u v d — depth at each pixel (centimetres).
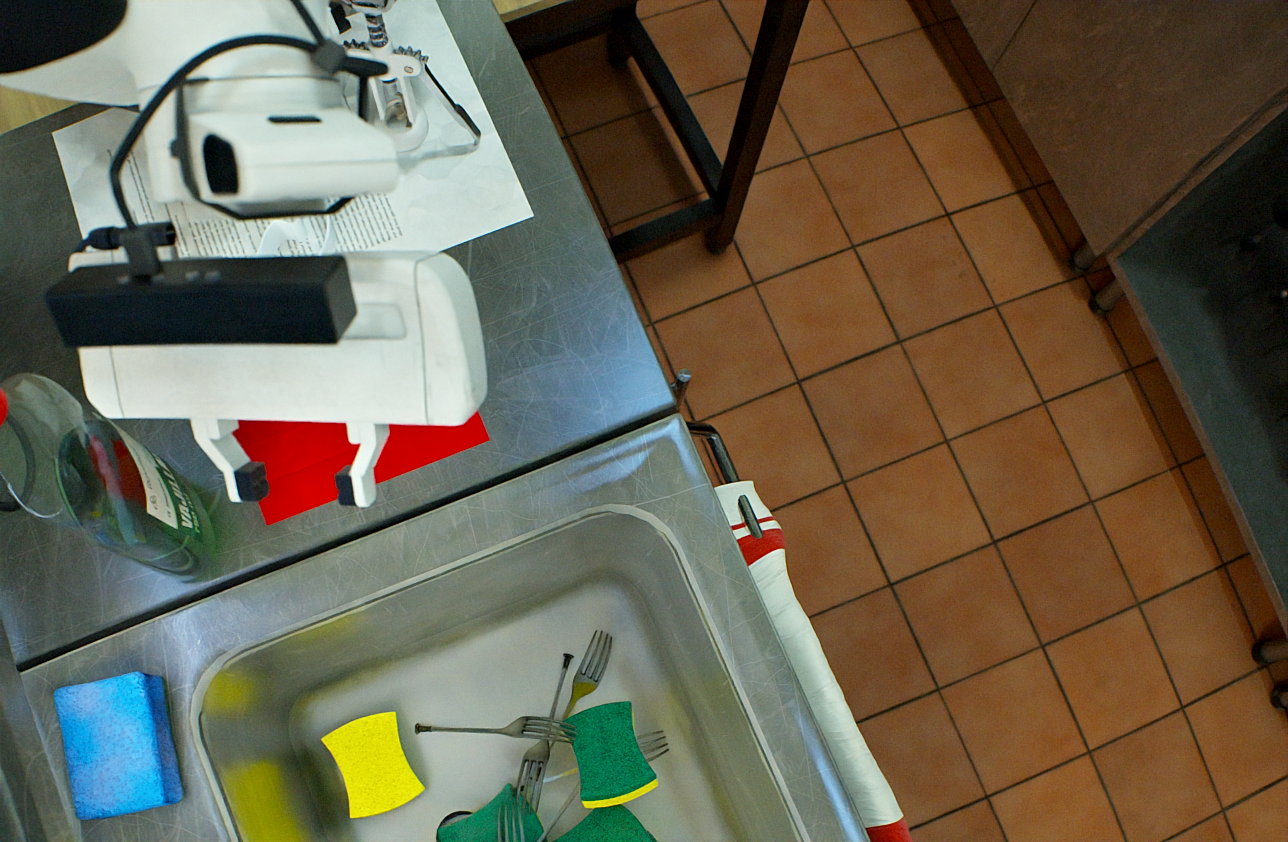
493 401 65.7
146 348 41.7
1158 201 127.1
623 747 77.4
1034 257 157.8
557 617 84.4
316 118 33.9
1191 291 141.4
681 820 82.7
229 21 32.4
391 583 65.0
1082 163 137.2
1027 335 156.3
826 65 161.6
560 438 65.4
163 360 41.9
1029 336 156.3
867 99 160.9
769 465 153.7
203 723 65.0
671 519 65.4
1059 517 153.0
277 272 33.8
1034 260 157.8
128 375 42.4
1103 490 153.5
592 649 84.3
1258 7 107.8
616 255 143.1
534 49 147.9
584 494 65.5
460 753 83.4
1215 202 132.2
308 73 34.7
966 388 155.2
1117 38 122.5
